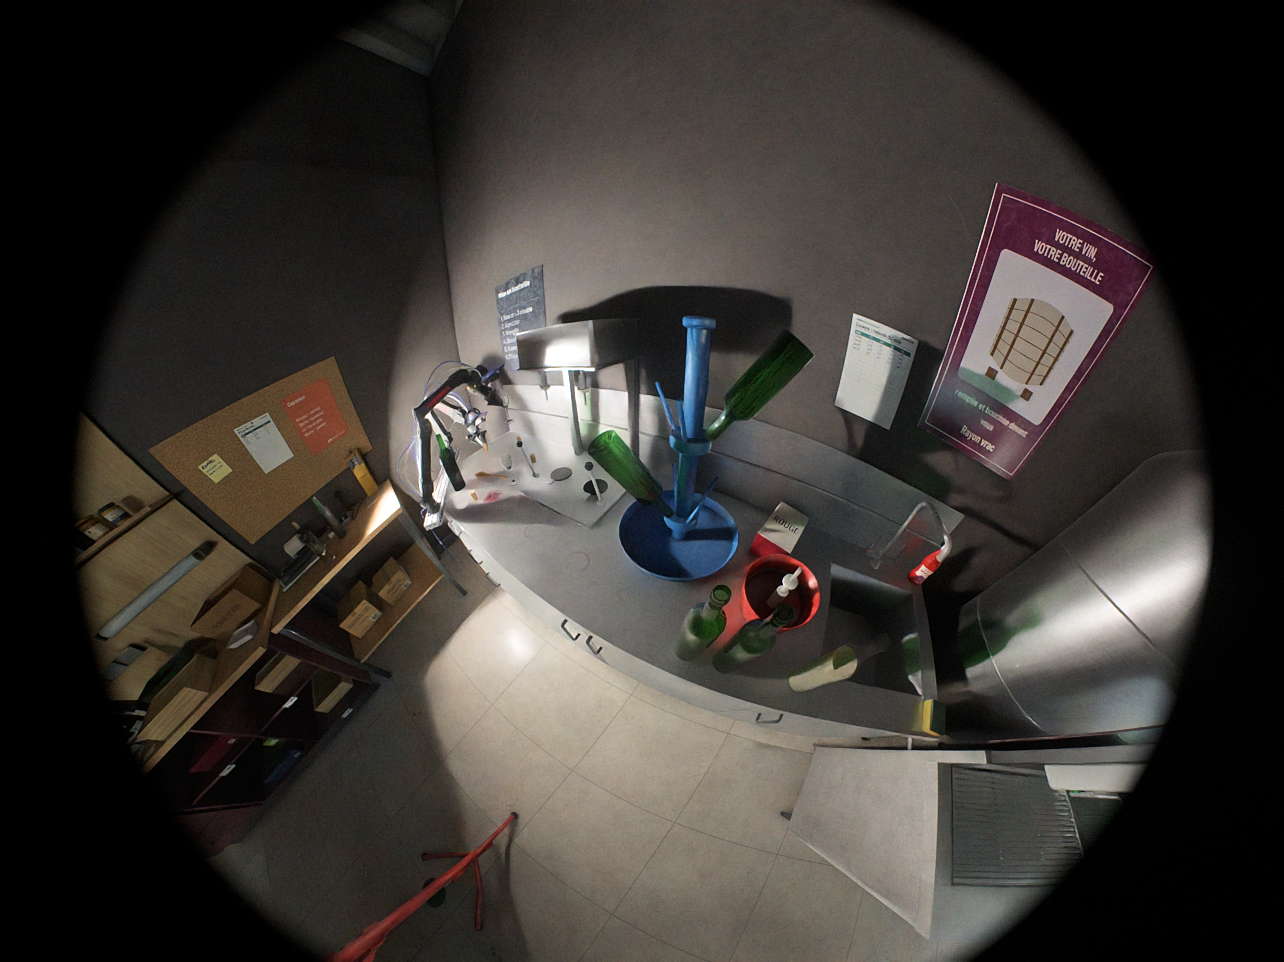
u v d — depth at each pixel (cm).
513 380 118.5
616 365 85.6
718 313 56.6
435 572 126.8
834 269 29.8
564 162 27.5
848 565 65.2
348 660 54.9
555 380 104.4
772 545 65.2
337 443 69.4
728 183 24.4
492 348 110.3
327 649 44.3
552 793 55.8
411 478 132.2
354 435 79.3
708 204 31.4
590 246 53.9
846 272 28.5
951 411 29.0
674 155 21.4
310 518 59.3
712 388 74.2
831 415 57.1
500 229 54.4
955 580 45.5
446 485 96.7
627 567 70.5
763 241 34.1
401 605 101.9
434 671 96.6
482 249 64.7
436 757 53.6
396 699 71.1
